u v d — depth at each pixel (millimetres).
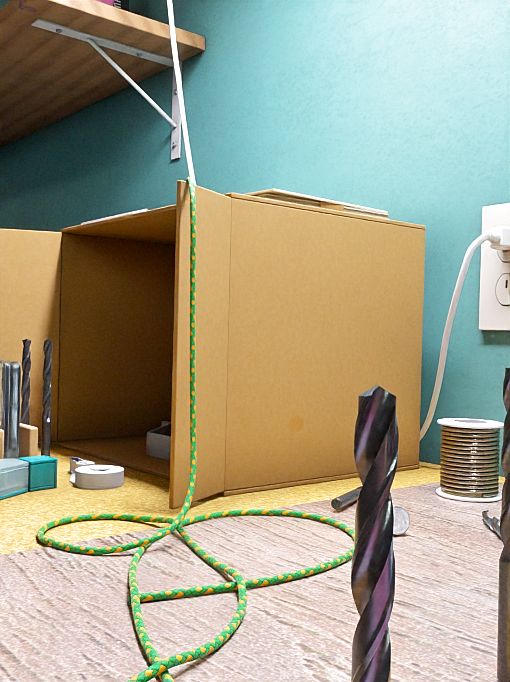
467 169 722
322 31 881
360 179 830
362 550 136
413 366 704
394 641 305
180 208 505
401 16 788
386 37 804
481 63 712
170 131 1135
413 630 317
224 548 429
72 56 1104
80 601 341
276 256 596
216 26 1046
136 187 1213
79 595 348
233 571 366
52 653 286
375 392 136
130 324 850
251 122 982
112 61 1049
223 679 268
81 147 1369
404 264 692
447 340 666
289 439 609
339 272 640
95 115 1327
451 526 493
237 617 316
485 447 570
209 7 1059
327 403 635
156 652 282
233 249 569
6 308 784
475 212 714
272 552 423
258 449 589
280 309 600
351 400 653
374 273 667
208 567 393
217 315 552
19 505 527
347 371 649
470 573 396
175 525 430
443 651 297
